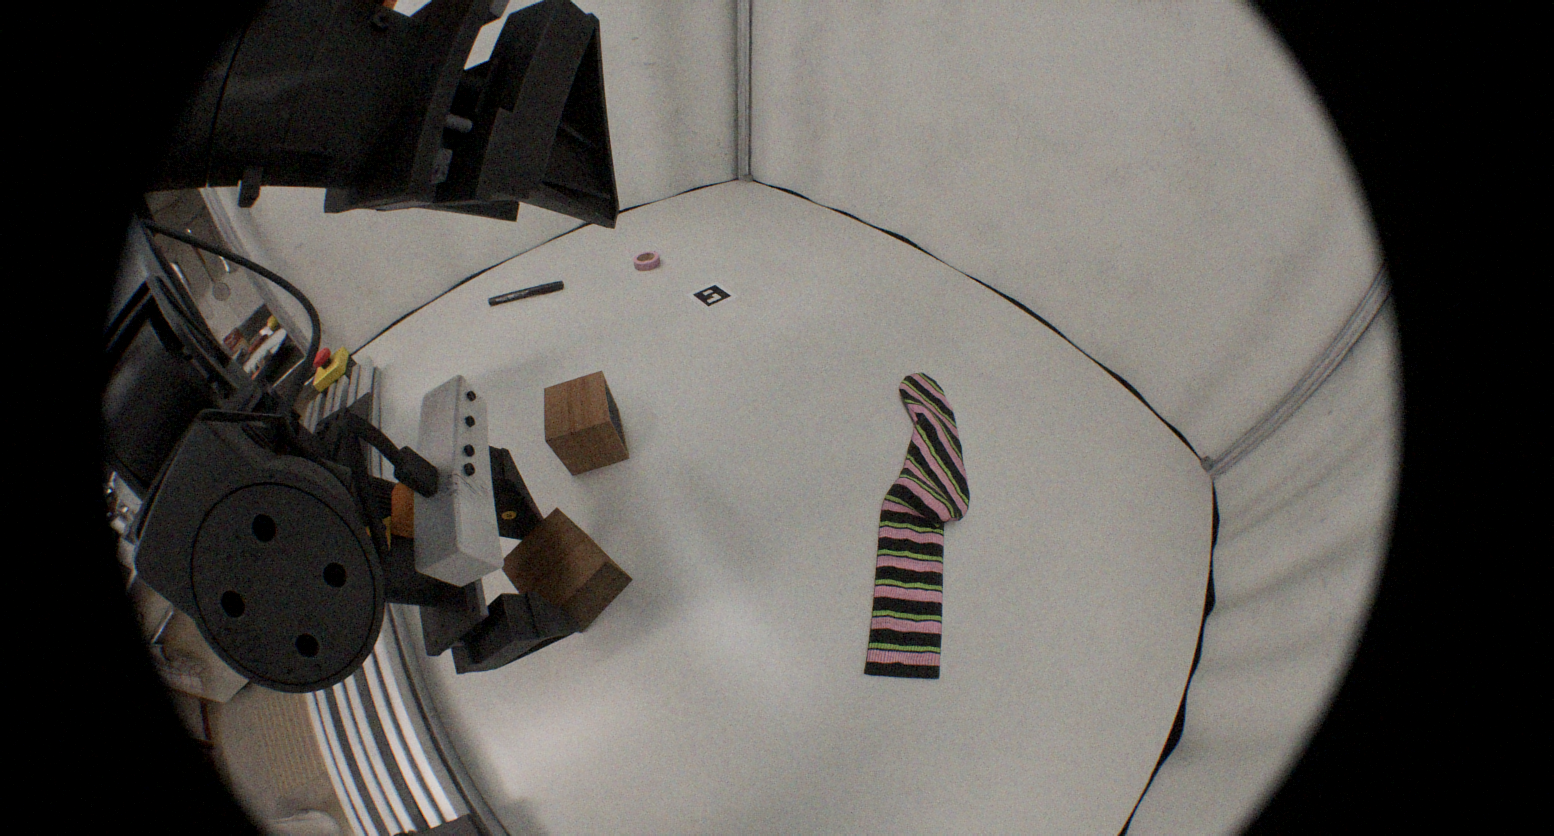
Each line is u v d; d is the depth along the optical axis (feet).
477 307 1.700
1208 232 0.690
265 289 0.804
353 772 0.290
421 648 0.678
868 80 1.600
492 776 0.495
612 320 1.566
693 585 0.893
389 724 0.428
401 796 0.310
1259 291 0.552
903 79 1.444
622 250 1.998
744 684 0.735
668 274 1.802
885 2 1.138
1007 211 1.514
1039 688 0.648
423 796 0.332
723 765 0.603
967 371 1.395
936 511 0.916
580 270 1.870
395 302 1.635
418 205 0.242
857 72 1.607
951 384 1.345
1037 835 0.352
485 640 0.428
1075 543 0.909
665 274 1.803
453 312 1.690
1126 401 1.316
